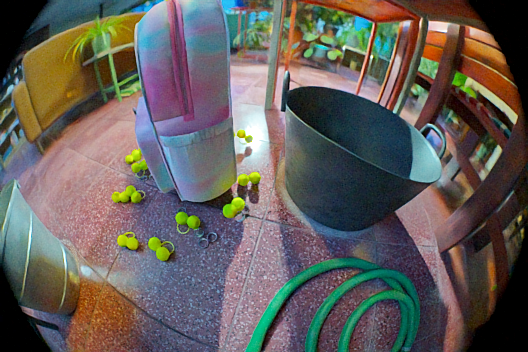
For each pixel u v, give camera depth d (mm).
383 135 426
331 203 301
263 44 1553
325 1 673
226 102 267
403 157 373
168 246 318
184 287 263
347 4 592
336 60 2898
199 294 258
